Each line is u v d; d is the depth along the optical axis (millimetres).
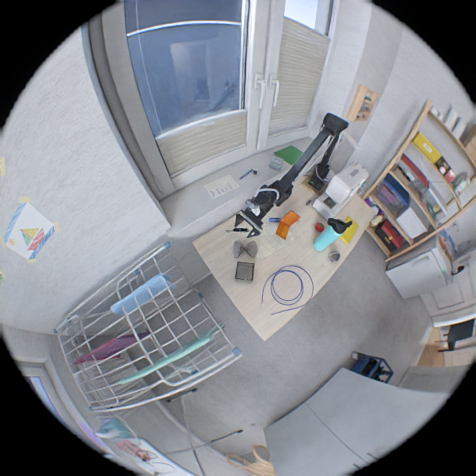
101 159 235
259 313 622
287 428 539
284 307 635
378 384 442
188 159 588
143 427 332
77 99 95
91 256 382
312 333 1178
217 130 559
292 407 798
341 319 1226
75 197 233
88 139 178
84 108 122
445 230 767
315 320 1237
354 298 1322
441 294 831
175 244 715
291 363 1046
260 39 261
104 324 749
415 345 881
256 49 299
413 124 659
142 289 482
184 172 618
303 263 735
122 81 192
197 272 1202
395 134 926
